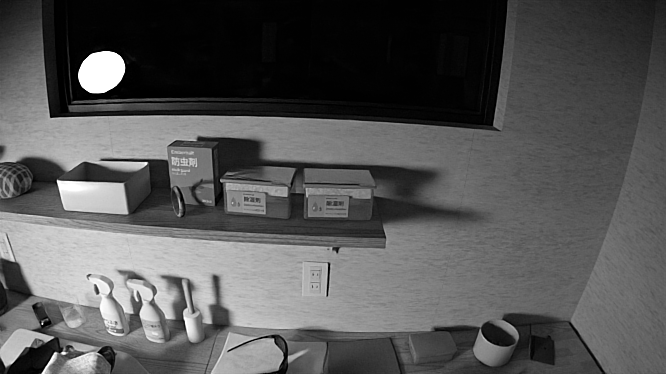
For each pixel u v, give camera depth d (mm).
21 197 839
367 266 1048
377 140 911
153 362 953
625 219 933
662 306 733
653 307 767
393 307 1107
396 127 899
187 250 1031
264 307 1106
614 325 920
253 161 931
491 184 954
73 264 1061
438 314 1121
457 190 961
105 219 774
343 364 1009
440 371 986
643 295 816
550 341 1060
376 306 1104
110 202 784
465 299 1100
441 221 995
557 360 985
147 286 964
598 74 832
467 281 1074
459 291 1088
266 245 1022
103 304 986
